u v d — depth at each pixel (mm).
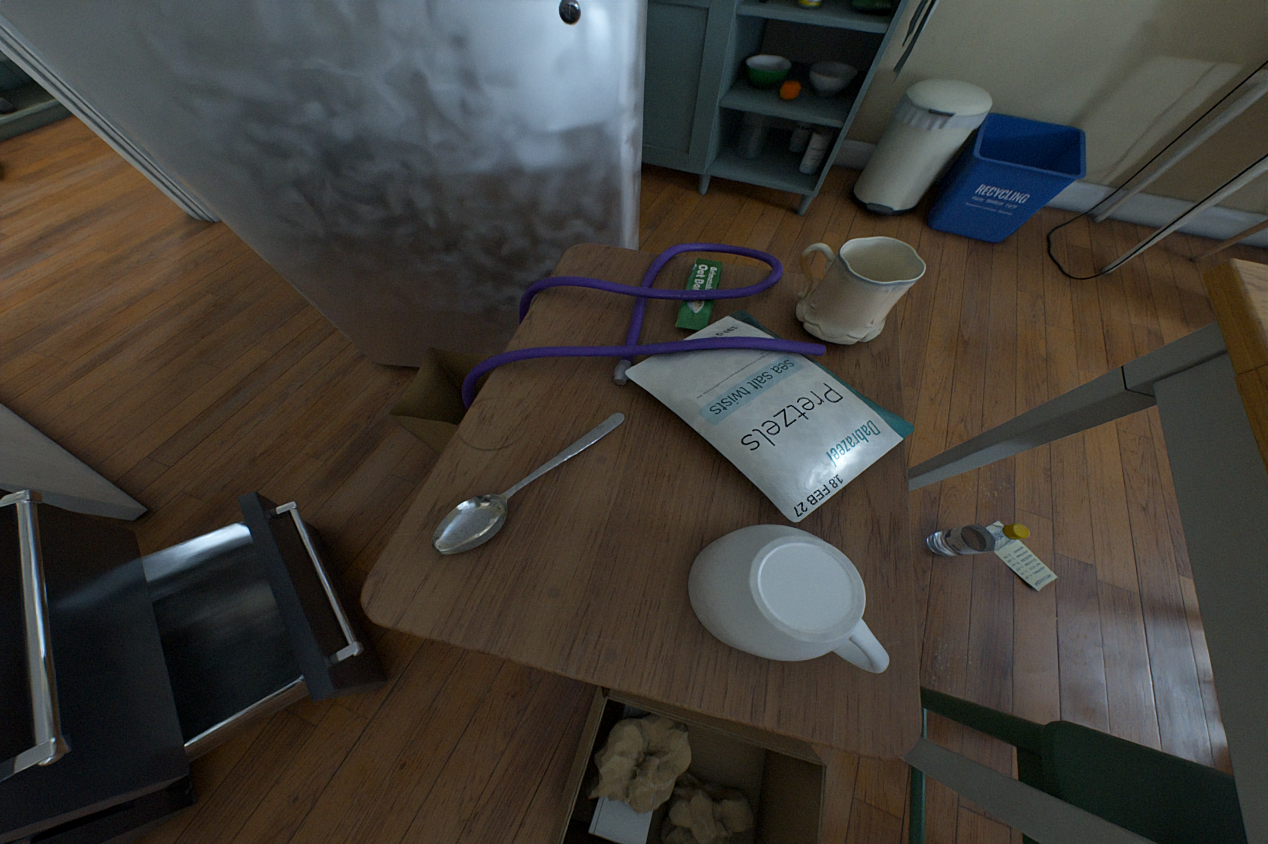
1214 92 1266
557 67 529
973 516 979
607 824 614
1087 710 781
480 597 290
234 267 1417
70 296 1329
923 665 817
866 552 309
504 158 622
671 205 1638
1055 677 809
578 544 310
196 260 1435
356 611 858
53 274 1389
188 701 678
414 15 464
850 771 731
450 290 863
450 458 347
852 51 1454
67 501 822
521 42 499
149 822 608
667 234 1539
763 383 334
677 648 275
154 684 531
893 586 297
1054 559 928
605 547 309
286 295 1348
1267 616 287
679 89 1355
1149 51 1242
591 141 622
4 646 403
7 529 473
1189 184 1466
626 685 264
